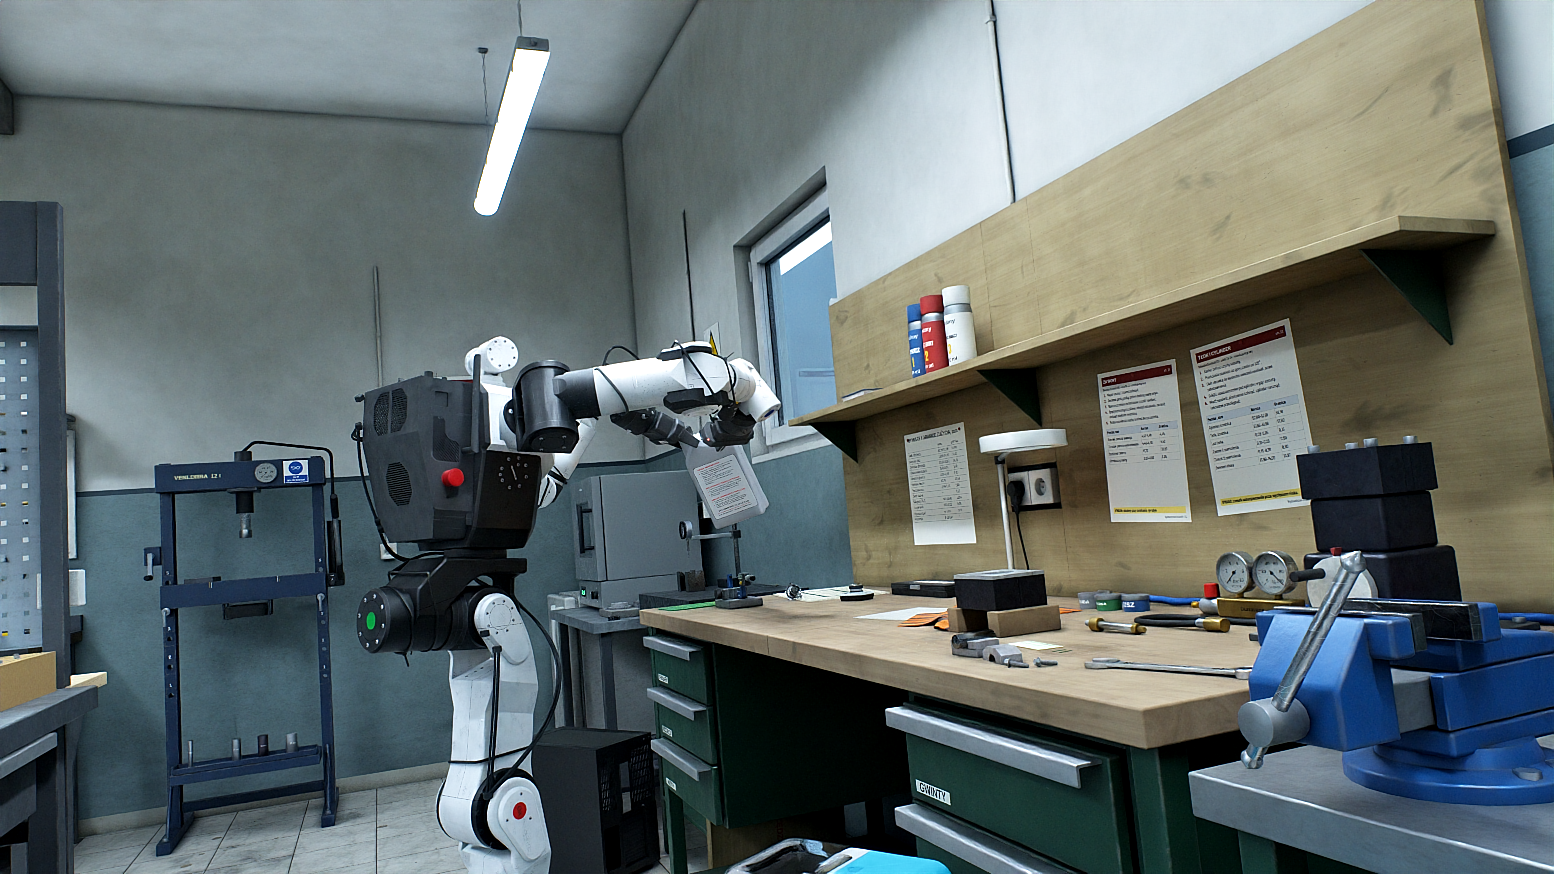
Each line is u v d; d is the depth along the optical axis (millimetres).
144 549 4255
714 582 4445
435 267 5204
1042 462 2172
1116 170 1920
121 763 4436
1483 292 1298
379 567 4926
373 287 5079
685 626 2384
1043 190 2128
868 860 811
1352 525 1248
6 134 4567
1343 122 1472
